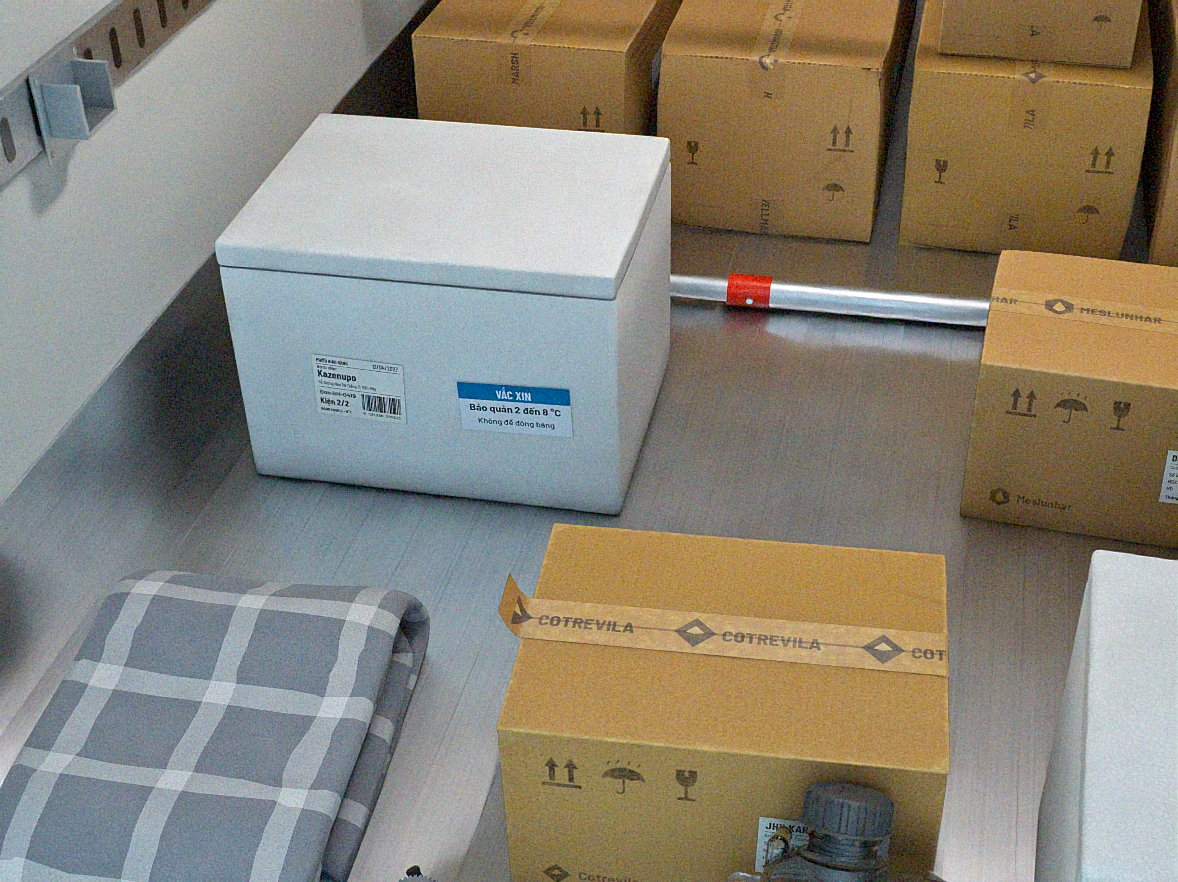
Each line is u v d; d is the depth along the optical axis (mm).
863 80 2087
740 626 1312
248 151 1904
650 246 1756
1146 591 1186
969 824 1394
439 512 1764
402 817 1416
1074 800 1090
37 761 1361
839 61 2088
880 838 1147
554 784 1256
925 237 2197
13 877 1302
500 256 1610
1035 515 1707
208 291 1834
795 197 2199
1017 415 1643
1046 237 2151
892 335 2029
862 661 1276
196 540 1734
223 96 1821
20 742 1499
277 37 1946
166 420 1768
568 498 1748
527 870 1323
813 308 2060
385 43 2311
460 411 1707
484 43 2172
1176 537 1673
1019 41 2054
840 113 2114
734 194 2217
